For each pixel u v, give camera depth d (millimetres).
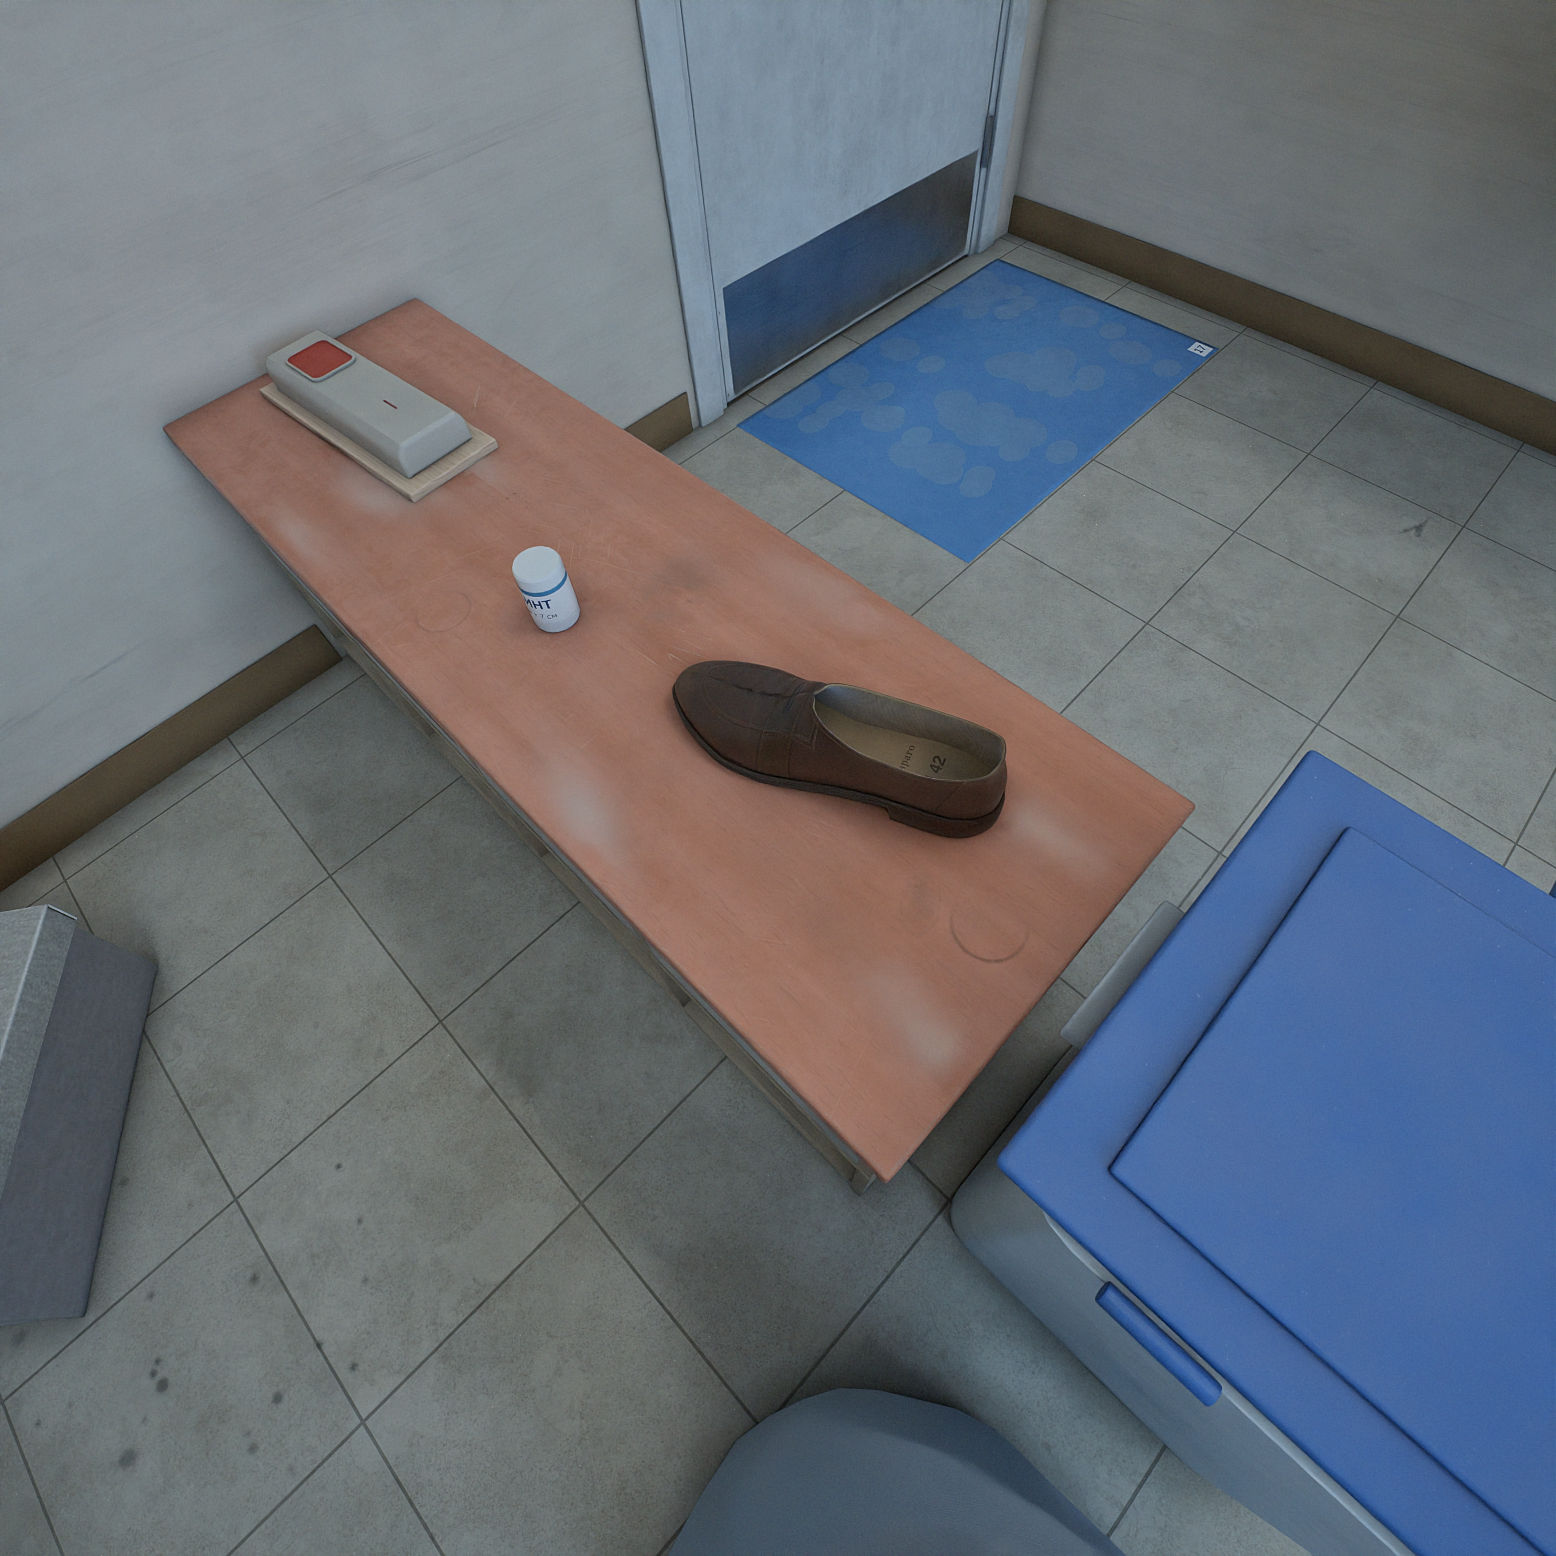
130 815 1220
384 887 1136
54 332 848
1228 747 1191
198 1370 841
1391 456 1515
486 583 799
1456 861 459
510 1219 909
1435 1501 313
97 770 1164
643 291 1366
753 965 583
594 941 1080
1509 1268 350
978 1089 960
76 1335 860
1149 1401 624
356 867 1155
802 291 1636
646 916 607
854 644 736
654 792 664
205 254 906
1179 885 1082
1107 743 1205
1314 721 1208
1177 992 429
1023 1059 975
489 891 1125
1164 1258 365
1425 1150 378
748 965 584
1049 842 623
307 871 1155
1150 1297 358
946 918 595
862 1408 670
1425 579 1348
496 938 1088
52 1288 833
